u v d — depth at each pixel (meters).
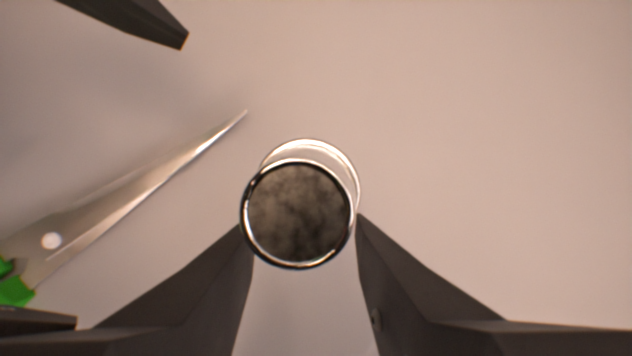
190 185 0.189
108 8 0.103
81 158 0.190
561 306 0.182
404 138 0.200
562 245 0.189
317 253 0.087
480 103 0.206
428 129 0.202
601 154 0.202
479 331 0.053
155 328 0.064
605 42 0.219
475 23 0.219
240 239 0.104
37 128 0.193
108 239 0.181
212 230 0.184
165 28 0.105
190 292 0.079
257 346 0.172
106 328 0.067
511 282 0.184
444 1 0.222
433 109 0.204
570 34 0.219
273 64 0.207
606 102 0.210
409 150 0.198
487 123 0.204
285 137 0.197
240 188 0.190
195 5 0.214
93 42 0.206
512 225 0.190
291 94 0.203
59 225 0.176
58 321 0.082
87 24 0.209
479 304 0.077
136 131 0.195
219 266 0.089
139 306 0.074
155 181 0.182
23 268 0.176
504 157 0.199
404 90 0.207
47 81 0.199
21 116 0.194
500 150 0.200
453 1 0.222
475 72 0.211
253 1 0.217
